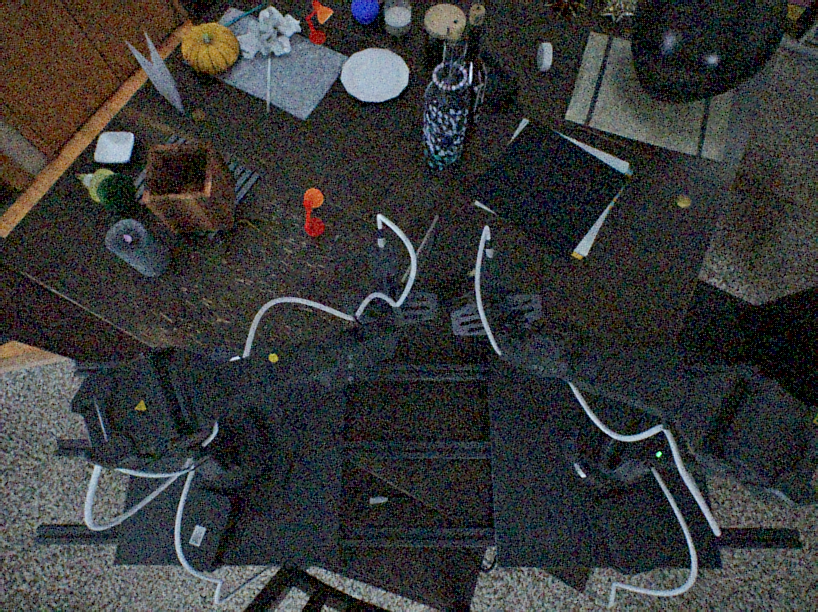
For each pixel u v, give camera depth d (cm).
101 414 46.3
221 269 103.8
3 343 191.4
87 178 108.3
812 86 233.5
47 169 218.7
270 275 103.4
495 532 83.6
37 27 189.5
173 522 84.2
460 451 88.6
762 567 165.8
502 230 106.8
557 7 126.2
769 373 115.7
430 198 109.5
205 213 99.2
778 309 123.1
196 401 49.3
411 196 109.7
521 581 164.5
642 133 114.7
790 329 116.3
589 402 89.9
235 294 101.9
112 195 102.0
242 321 100.0
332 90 119.6
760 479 44.8
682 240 105.8
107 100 231.4
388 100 118.6
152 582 164.6
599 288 102.2
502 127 115.8
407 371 93.9
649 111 116.8
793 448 45.5
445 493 89.0
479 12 85.3
